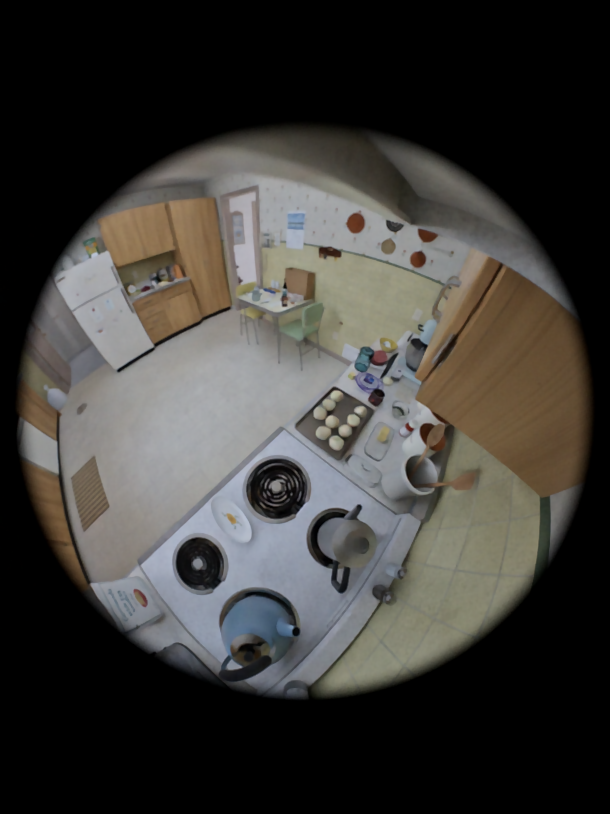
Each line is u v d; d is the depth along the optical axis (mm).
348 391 881
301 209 1344
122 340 1851
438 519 408
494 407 172
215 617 319
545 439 130
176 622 282
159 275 2069
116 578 746
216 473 1436
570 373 82
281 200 1356
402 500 577
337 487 599
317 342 2306
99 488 1140
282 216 1504
